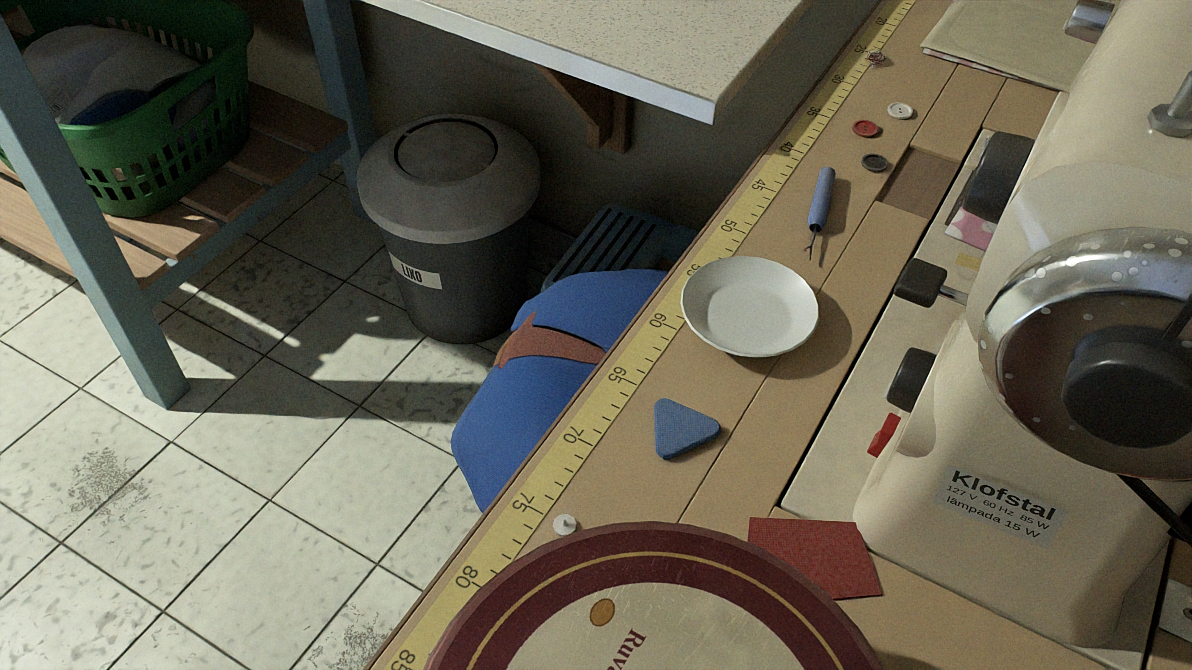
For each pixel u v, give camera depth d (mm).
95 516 1354
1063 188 304
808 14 1145
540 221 1663
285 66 1759
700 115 684
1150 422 295
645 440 529
